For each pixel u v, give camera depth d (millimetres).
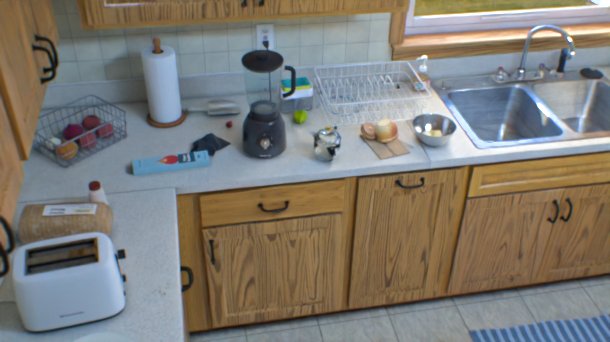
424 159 2440
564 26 3013
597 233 2902
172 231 2081
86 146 2411
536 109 2806
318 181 2422
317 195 2442
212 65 2711
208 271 2561
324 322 2967
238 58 2716
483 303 3084
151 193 2236
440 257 2785
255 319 2784
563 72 2980
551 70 2880
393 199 2533
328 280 2730
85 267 1677
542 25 2782
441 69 2936
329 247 2617
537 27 2794
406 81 2934
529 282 3010
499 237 2787
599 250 2976
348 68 2785
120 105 2704
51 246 1737
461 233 2723
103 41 2557
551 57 3018
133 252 1999
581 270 3036
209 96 2782
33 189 2238
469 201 2621
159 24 2254
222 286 2626
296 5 2292
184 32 2601
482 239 2773
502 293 3139
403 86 2895
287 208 2450
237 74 2746
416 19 2874
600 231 2898
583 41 3010
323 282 2737
